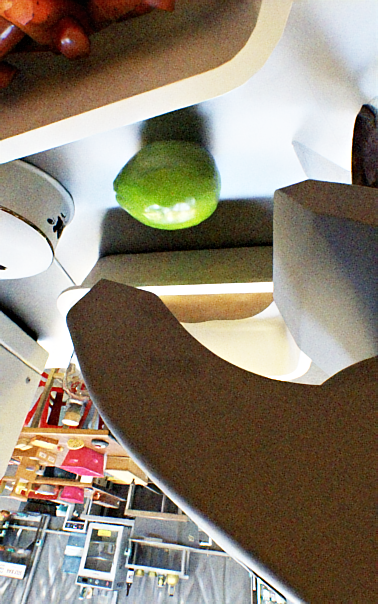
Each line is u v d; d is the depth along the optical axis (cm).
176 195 17.1
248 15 11.5
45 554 447.9
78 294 23.7
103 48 15.9
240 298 29.8
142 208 18.0
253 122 18.2
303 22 14.6
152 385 6.6
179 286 21.8
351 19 14.4
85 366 7.7
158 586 396.9
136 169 17.4
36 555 444.5
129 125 19.0
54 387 271.4
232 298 29.9
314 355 14.0
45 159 21.3
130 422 6.1
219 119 18.2
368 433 5.1
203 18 14.2
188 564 390.9
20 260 20.9
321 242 10.0
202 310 31.9
